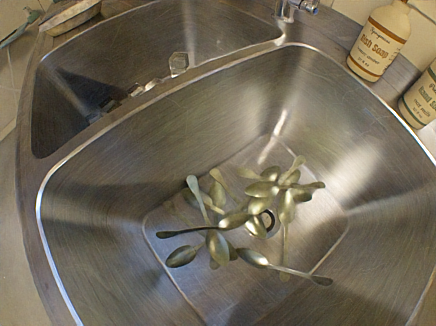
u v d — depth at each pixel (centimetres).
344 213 41.3
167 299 27.2
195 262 37.1
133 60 48.2
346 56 25.5
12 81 92.7
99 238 22.7
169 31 47.6
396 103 21.1
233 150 46.2
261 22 30.7
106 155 20.4
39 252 11.8
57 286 10.8
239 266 36.8
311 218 41.1
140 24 40.2
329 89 28.6
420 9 11.4
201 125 29.3
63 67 34.5
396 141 21.9
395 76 21.5
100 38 36.1
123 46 42.5
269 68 28.2
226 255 35.4
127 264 24.8
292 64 30.0
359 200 35.5
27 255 11.4
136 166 26.2
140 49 46.8
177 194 43.5
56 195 17.0
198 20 45.5
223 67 22.2
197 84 21.7
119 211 31.0
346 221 40.5
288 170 46.0
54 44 31.9
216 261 34.1
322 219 41.0
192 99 23.3
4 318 54.9
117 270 21.3
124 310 16.2
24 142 17.3
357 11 20.6
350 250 31.3
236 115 33.9
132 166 25.6
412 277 13.0
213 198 41.7
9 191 101.5
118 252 25.0
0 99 101.0
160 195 39.0
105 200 26.4
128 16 36.1
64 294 10.7
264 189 40.1
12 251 80.9
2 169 110.4
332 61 24.7
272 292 34.1
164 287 29.9
